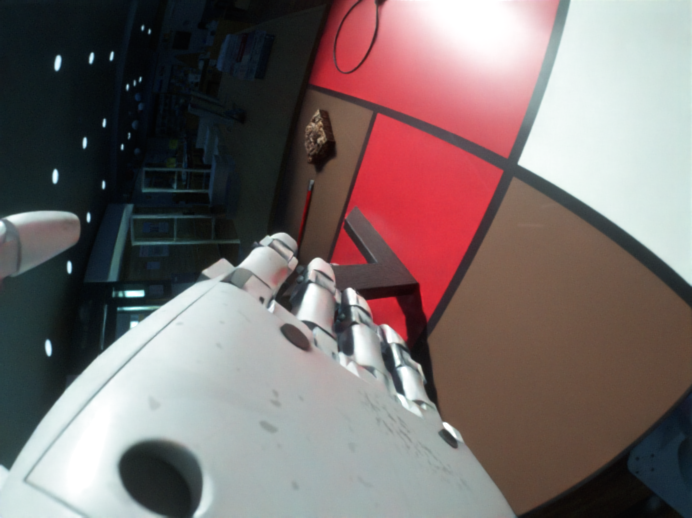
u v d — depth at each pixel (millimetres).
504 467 251
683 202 124
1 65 978
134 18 4460
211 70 6062
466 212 312
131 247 5196
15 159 1660
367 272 357
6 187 1563
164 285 4764
